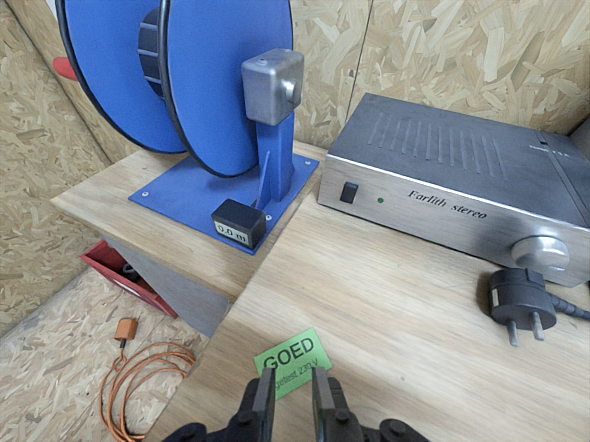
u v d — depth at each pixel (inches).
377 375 6.07
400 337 6.73
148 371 34.35
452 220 7.92
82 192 15.07
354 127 9.57
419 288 7.79
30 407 30.92
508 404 5.84
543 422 5.65
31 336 36.31
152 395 32.57
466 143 9.30
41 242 36.09
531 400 5.93
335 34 14.92
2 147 28.88
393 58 14.50
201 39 8.04
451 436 5.37
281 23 11.87
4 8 25.37
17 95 28.47
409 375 6.12
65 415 30.63
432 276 8.13
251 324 6.69
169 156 18.22
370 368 6.16
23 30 27.09
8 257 33.18
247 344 6.34
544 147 9.52
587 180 8.13
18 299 36.05
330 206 9.72
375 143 8.83
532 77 12.55
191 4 7.28
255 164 14.73
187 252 12.65
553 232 6.88
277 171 13.39
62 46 26.29
